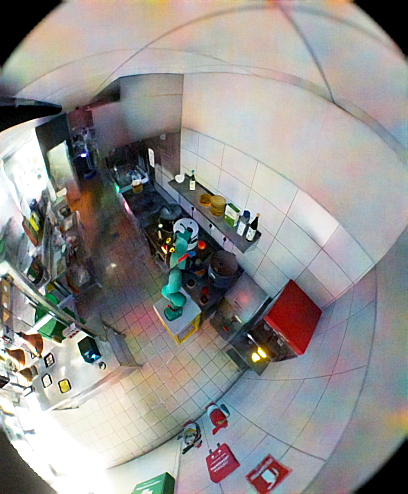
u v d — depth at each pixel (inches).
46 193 97.46
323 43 3.32
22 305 63.38
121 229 130.92
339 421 8.28
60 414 32.39
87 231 124.73
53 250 69.80
